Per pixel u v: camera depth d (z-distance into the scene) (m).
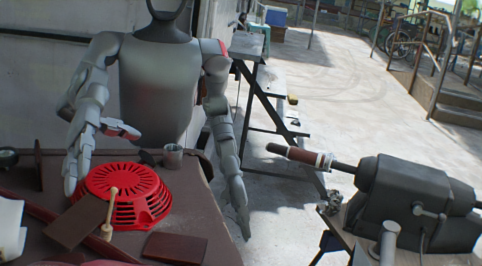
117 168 0.809
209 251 0.700
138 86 0.974
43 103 1.481
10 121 1.527
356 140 3.546
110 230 0.668
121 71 0.971
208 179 1.062
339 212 1.022
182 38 0.991
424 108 4.803
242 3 3.317
